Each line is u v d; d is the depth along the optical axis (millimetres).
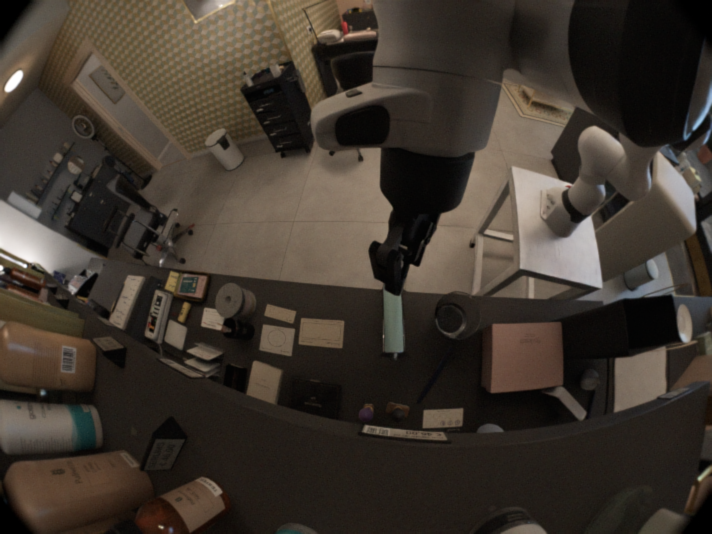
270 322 524
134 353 143
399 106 101
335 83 2361
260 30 1094
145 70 1168
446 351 434
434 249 1460
